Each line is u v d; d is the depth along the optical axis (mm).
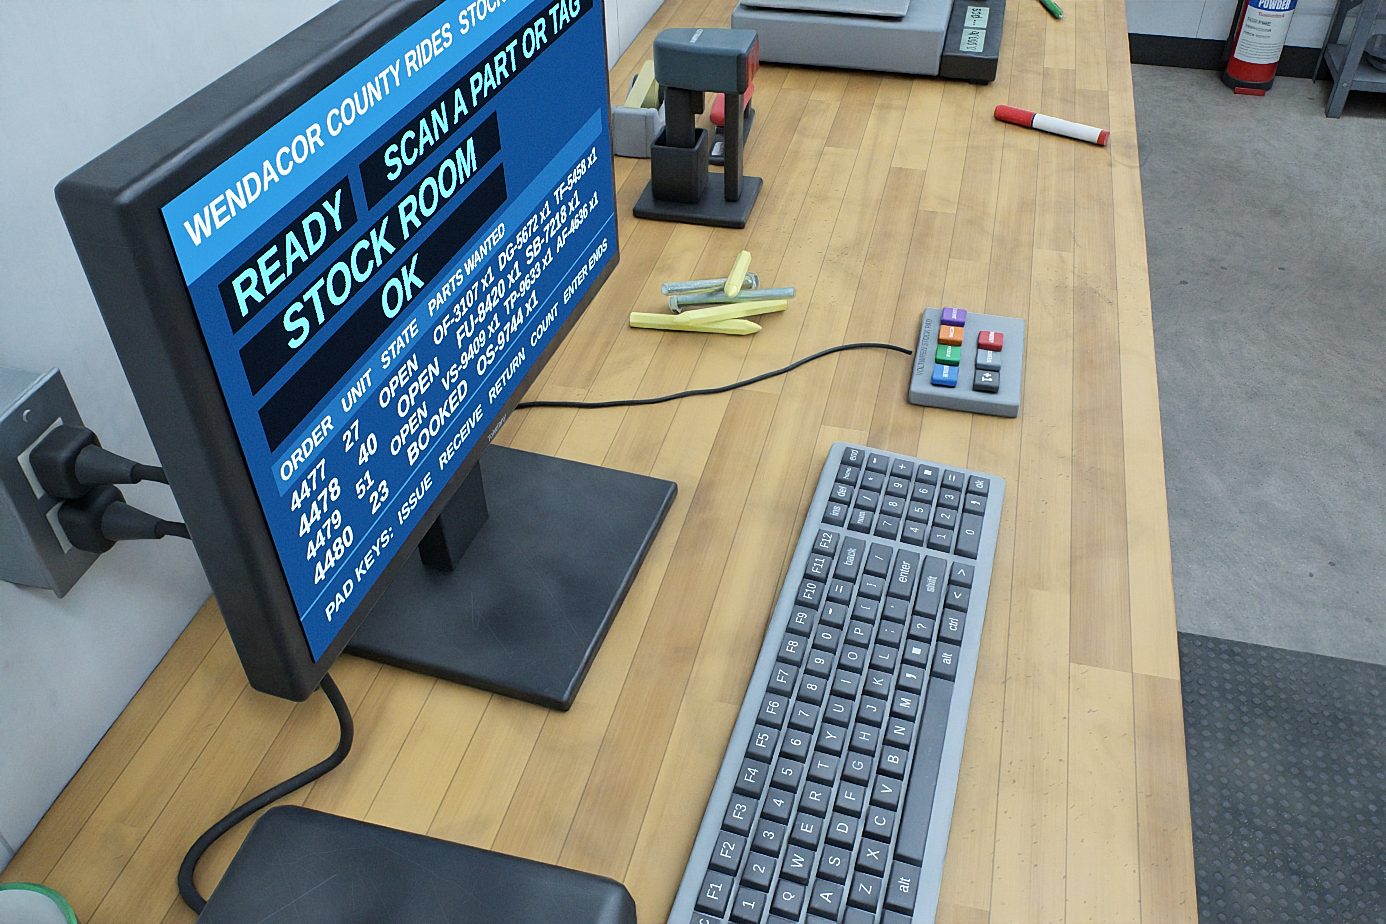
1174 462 2329
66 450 586
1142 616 801
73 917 542
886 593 799
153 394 478
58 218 639
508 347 752
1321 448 2355
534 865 519
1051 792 697
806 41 1493
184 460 500
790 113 1424
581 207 823
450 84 616
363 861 520
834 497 861
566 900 504
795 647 753
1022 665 771
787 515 883
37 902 559
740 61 1113
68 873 665
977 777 706
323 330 549
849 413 976
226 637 799
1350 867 1645
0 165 595
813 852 645
